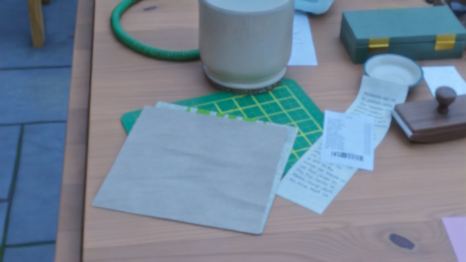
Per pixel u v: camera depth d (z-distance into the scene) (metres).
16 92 2.285
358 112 0.989
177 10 1.197
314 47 1.120
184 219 0.814
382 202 0.851
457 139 0.951
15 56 2.448
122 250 0.777
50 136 2.117
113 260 0.765
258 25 0.946
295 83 1.035
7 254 1.755
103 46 1.100
